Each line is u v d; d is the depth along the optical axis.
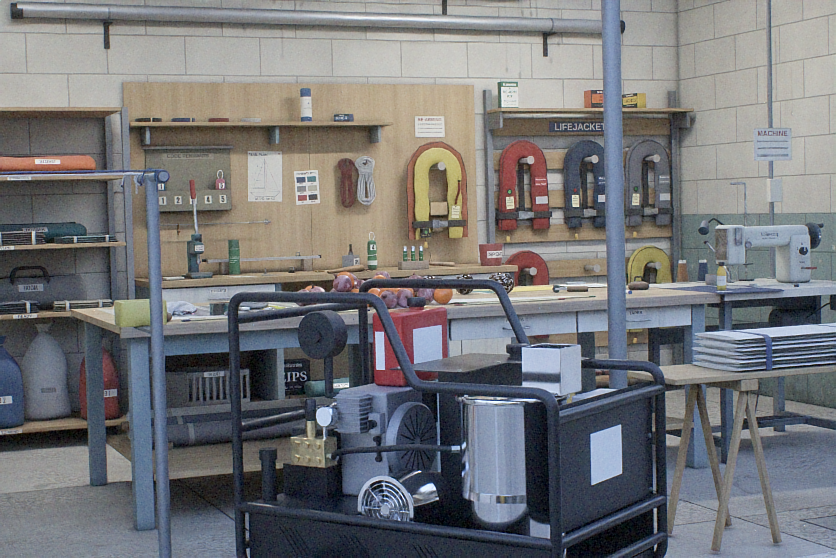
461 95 8.875
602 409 3.698
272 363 8.016
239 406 4.075
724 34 8.990
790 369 4.953
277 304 6.388
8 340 7.902
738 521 5.369
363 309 4.583
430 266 8.653
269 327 5.592
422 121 8.776
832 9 8.019
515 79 9.038
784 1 8.415
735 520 5.387
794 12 8.333
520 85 9.053
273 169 8.427
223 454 5.908
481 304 6.053
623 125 9.317
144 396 5.473
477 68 8.934
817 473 6.258
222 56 8.306
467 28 8.809
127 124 7.564
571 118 9.170
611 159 4.554
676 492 5.152
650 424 4.017
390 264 8.735
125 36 8.086
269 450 4.109
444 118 8.836
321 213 8.552
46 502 6.079
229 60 8.323
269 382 8.089
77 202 8.019
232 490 6.237
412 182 8.674
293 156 8.472
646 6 9.385
